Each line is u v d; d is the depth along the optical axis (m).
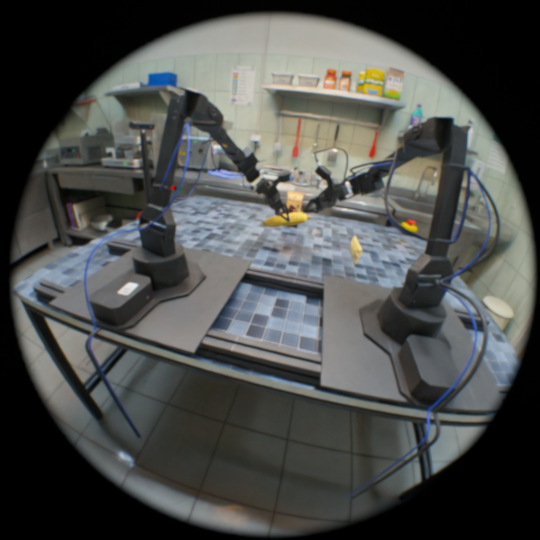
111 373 1.142
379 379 0.394
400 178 1.830
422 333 0.433
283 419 1.063
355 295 0.617
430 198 1.825
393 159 0.495
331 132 1.774
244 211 1.323
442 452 0.931
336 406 0.445
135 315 0.451
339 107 1.670
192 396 1.109
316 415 1.094
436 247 0.410
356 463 0.907
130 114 1.954
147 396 1.071
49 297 0.493
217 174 1.704
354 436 1.014
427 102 1.503
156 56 1.676
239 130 1.905
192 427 0.980
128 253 0.680
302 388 0.420
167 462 0.837
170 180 0.485
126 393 1.064
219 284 0.593
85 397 0.830
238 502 0.748
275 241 0.993
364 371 0.407
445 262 0.419
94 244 0.802
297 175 1.974
